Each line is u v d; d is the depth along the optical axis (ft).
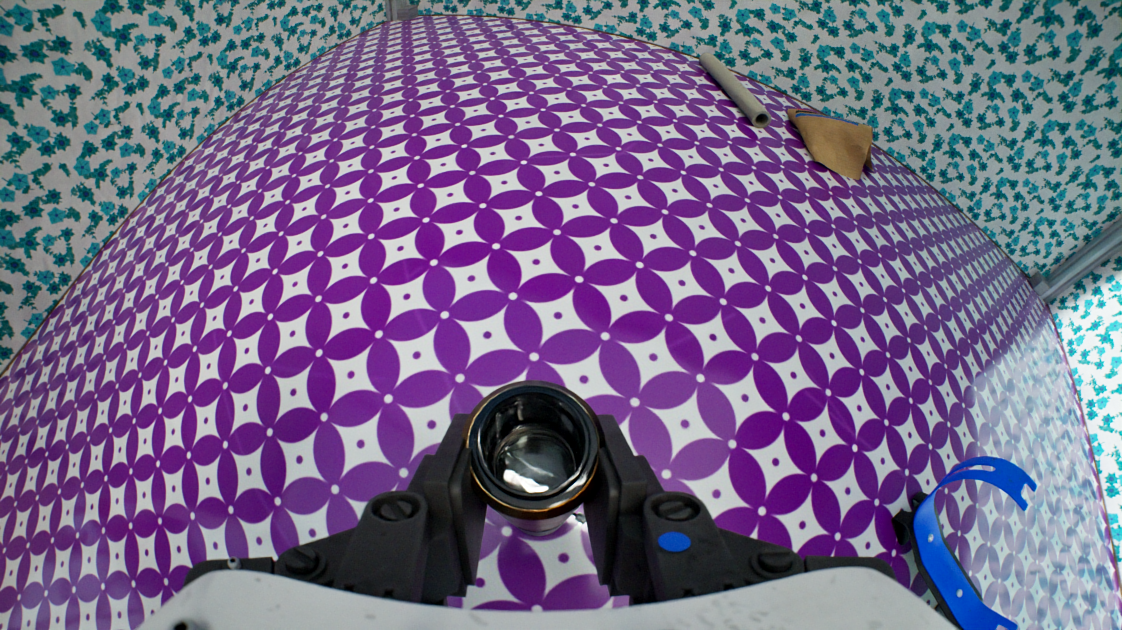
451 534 0.227
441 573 0.214
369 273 0.990
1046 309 1.413
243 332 0.866
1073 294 1.191
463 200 1.142
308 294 0.943
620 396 0.884
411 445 0.788
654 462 0.816
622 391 0.890
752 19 1.578
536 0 1.972
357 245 1.035
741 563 0.190
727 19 1.652
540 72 1.636
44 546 0.372
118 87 0.725
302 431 0.766
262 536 0.626
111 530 0.483
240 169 1.234
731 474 0.812
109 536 0.472
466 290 0.985
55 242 0.705
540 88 1.541
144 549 0.498
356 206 1.113
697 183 1.276
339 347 0.878
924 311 1.131
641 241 1.112
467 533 0.249
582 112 1.448
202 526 0.590
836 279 1.133
